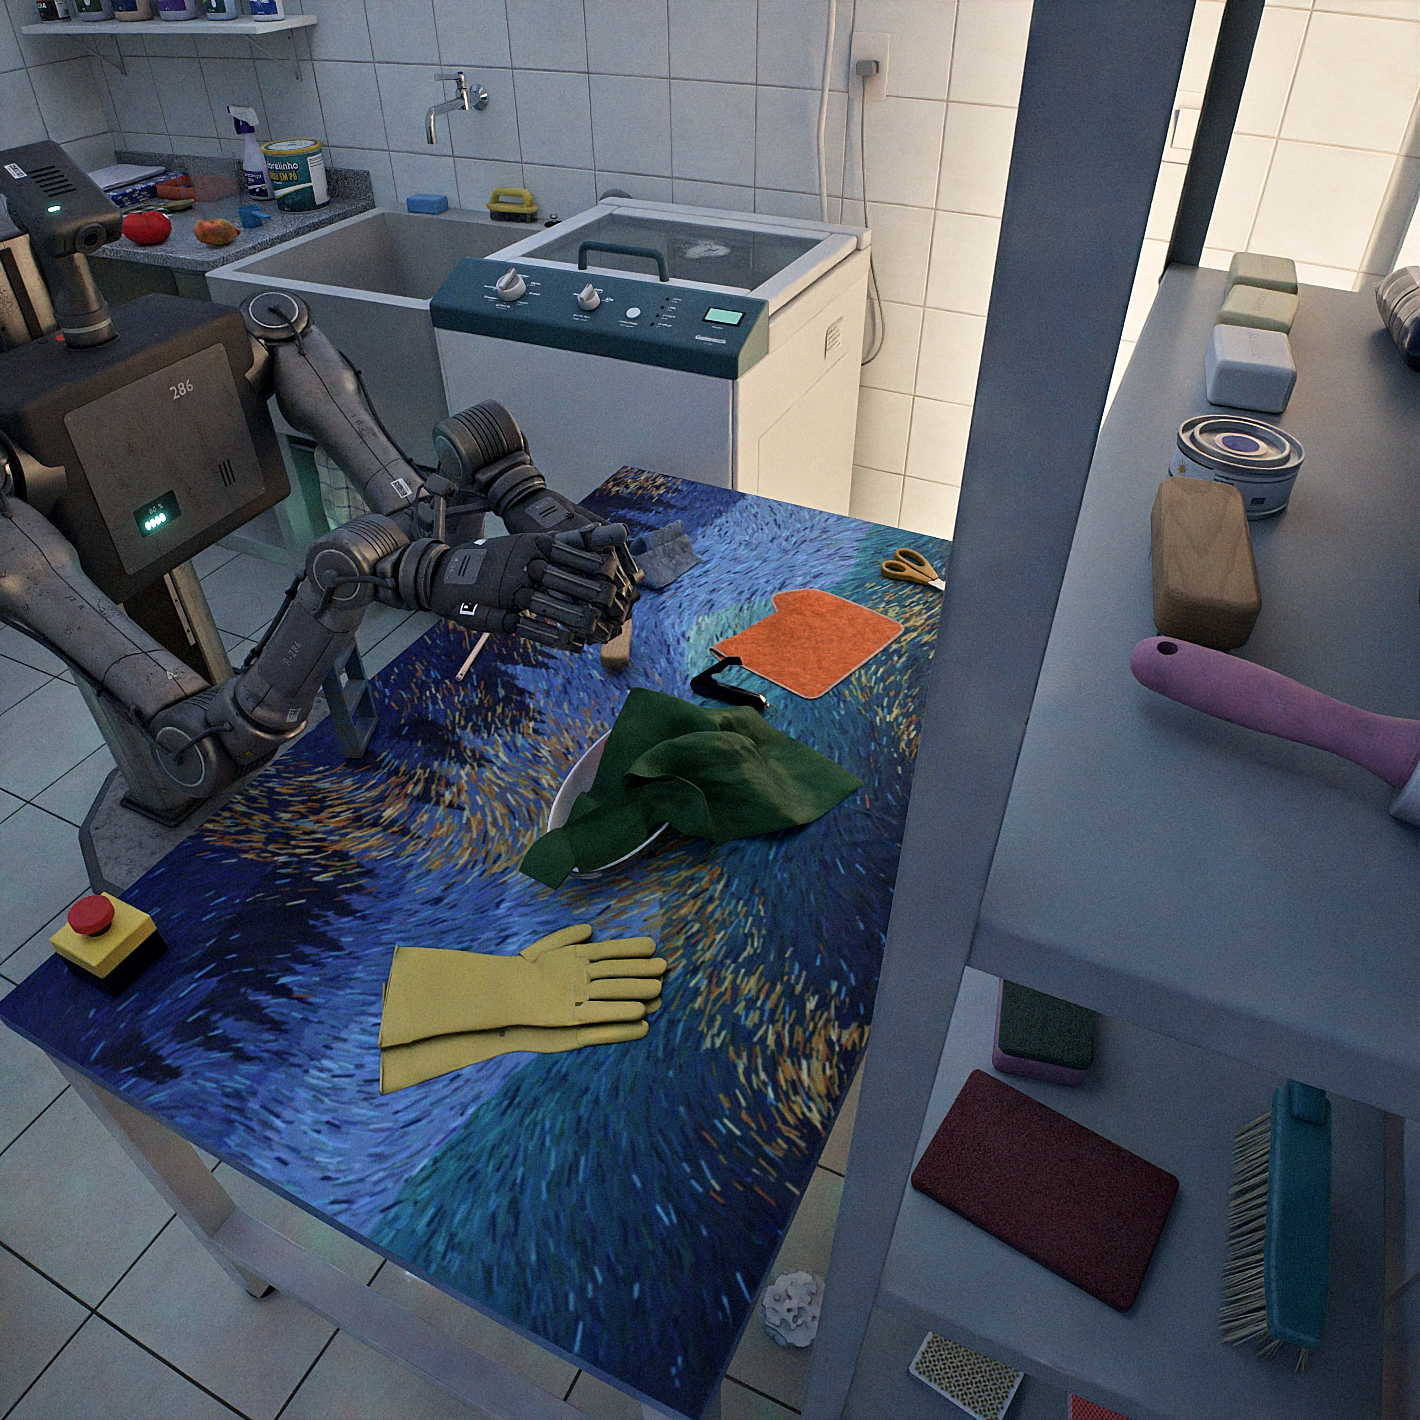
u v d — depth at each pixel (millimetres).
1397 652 504
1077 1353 581
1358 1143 676
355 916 1042
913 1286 612
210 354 1335
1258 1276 584
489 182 2431
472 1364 1149
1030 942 373
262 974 986
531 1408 1114
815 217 2156
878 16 1874
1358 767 440
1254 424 627
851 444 2349
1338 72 1625
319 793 1178
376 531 925
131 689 1075
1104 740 453
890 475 2447
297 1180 830
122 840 1725
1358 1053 336
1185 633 481
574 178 2334
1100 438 688
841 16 1900
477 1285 769
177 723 1051
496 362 1846
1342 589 548
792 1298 1402
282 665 993
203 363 1330
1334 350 824
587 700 1307
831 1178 1547
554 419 1867
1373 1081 340
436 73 2317
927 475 2405
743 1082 903
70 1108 1617
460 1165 842
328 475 2390
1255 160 1754
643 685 1330
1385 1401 583
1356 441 691
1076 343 240
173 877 1079
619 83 2157
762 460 1856
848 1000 968
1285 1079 715
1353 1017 344
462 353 1867
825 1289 637
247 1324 1375
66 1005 955
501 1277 774
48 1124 1595
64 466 1194
